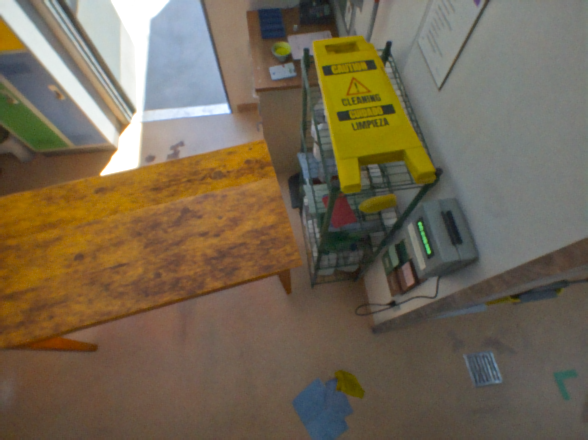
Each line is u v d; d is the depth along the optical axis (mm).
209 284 1464
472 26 763
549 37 572
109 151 2678
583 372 2028
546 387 1988
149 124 2807
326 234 1254
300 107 1957
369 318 2132
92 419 1875
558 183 592
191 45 3245
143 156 2663
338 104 998
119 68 2633
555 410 1936
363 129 957
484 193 805
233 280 1473
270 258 1521
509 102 685
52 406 1899
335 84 1034
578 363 2050
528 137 647
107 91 2468
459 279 972
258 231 1579
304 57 1159
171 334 2080
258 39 1937
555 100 577
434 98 982
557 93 571
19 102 2096
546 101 595
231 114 2871
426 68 1006
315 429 1870
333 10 2053
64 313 1399
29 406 1897
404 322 1487
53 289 1442
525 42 625
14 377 1959
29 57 1832
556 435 1882
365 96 1014
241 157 1763
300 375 1992
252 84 2618
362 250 1937
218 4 2007
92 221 1586
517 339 2105
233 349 2048
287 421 1888
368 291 2082
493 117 739
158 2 3528
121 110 2658
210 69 3105
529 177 657
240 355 2034
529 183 659
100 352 2027
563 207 588
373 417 1904
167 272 1484
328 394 1941
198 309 2149
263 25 1987
